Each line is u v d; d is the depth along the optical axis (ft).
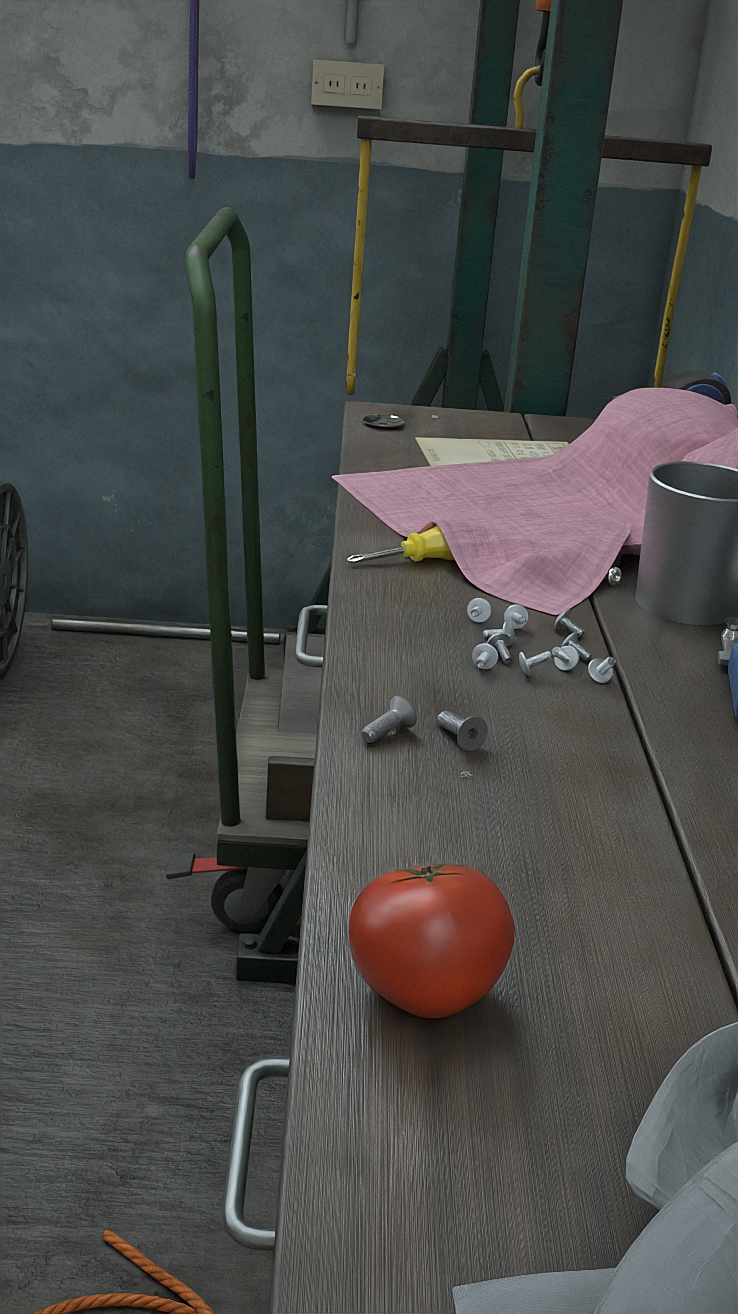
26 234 7.685
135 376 8.062
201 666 8.245
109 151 7.477
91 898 6.045
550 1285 1.315
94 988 5.497
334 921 1.835
